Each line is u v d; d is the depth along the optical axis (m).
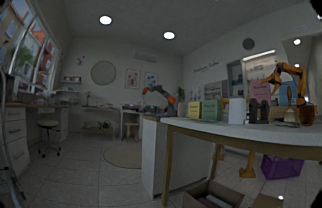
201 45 3.119
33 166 0.608
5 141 0.192
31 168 0.555
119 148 2.038
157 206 0.654
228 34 2.174
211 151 1.041
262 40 1.363
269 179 0.636
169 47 3.488
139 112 2.895
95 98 2.795
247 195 0.575
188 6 1.665
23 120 0.570
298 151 0.101
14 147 0.363
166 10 1.862
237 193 0.506
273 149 0.179
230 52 2.203
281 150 0.154
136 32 2.711
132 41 3.173
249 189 0.647
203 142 0.985
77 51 2.538
